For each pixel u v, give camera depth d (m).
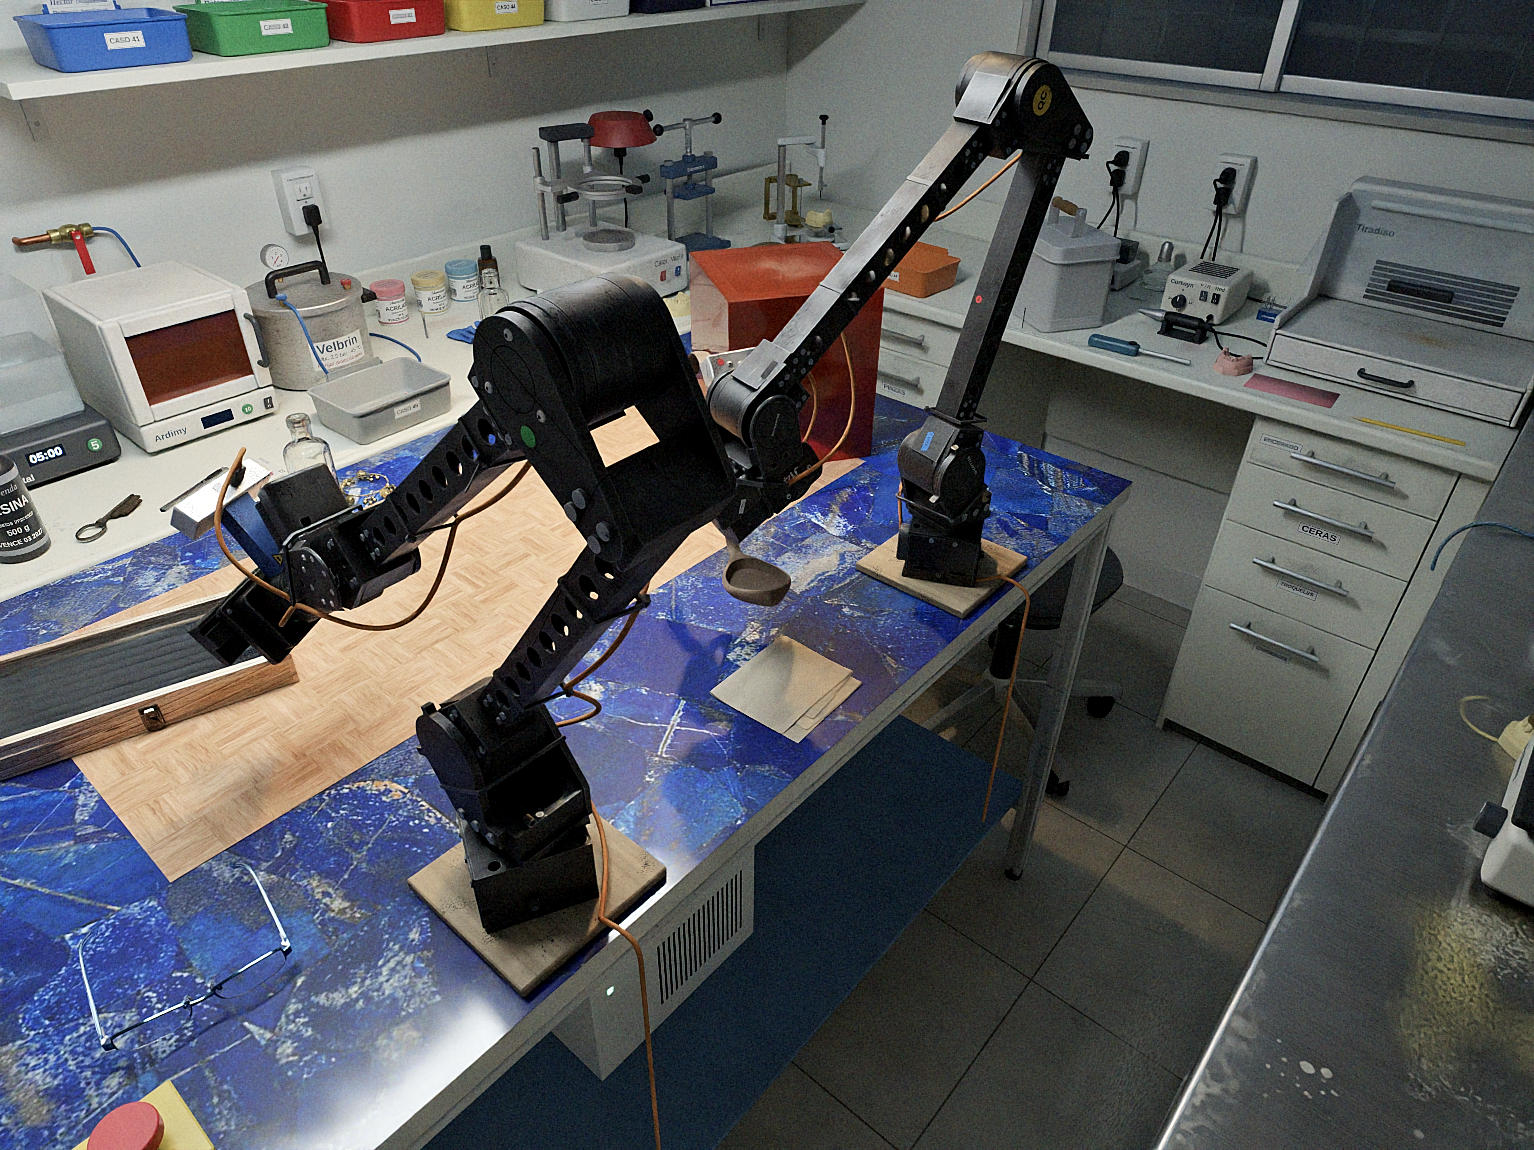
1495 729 1.020
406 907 0.844
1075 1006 1.734
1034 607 1.918
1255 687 2.082
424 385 1.754
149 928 0.825
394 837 0.906
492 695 0.720
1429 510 1.719
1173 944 1.837
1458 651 1.124
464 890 0.845
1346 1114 0.698
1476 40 1.883
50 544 1.360
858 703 1.060
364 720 1.030
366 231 2.058
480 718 0.738
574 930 0.814
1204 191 2.231
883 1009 1.726
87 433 1.508
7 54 1.519
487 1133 1.329
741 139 2.782
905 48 2.553
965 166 0.946
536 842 0.784
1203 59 2.174
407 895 0.854
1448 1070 0.724
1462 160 1.907
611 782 0.963
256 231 1.893
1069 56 2.347
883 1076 1.629
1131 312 2.155
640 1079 1.391
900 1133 1.555
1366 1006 0.765
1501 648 1.129
